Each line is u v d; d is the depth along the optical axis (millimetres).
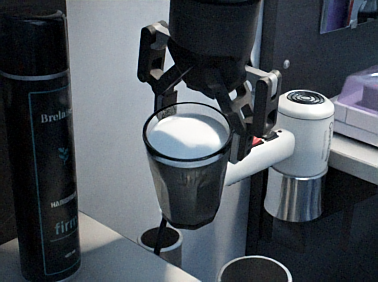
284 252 1091
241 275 597
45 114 435
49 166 452
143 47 499
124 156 686
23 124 432
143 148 710
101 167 659
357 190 843
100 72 618
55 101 437
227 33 436
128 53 644
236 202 938
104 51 614
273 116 492
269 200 811
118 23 619
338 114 880
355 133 872
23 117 430
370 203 933
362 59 1141
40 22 409
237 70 464
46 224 470
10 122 435
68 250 493
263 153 692
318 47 968
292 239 848
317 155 768
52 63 425
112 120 653
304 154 759
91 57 602
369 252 1560
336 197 868
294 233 831
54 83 432
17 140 438
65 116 451
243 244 999
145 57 503
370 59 1175
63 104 446
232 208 933
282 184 783
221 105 480
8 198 534
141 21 647
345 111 871
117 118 658
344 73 1087
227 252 960
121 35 628
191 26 431
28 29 406
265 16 841
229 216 932
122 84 650
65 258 493
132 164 702
